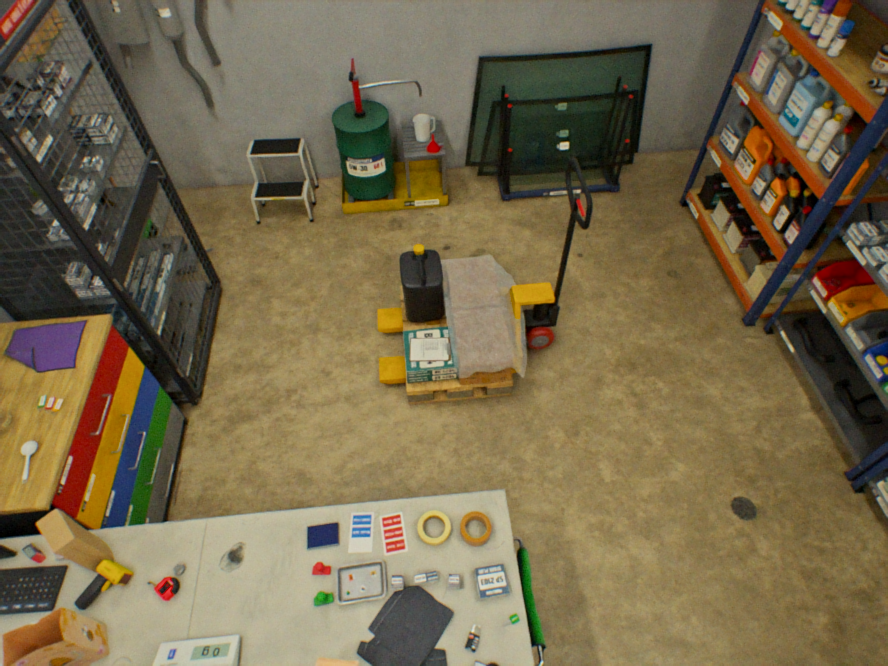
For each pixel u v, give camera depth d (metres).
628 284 3.805
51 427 2.166
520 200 4.355
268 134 4.242
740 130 3.552
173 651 1.708
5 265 2.576
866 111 2.513
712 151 3.780
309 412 3.275
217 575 1.879
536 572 2.712
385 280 3.887
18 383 2.293
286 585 1.854
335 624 1.780
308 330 3.641
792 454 3.041
